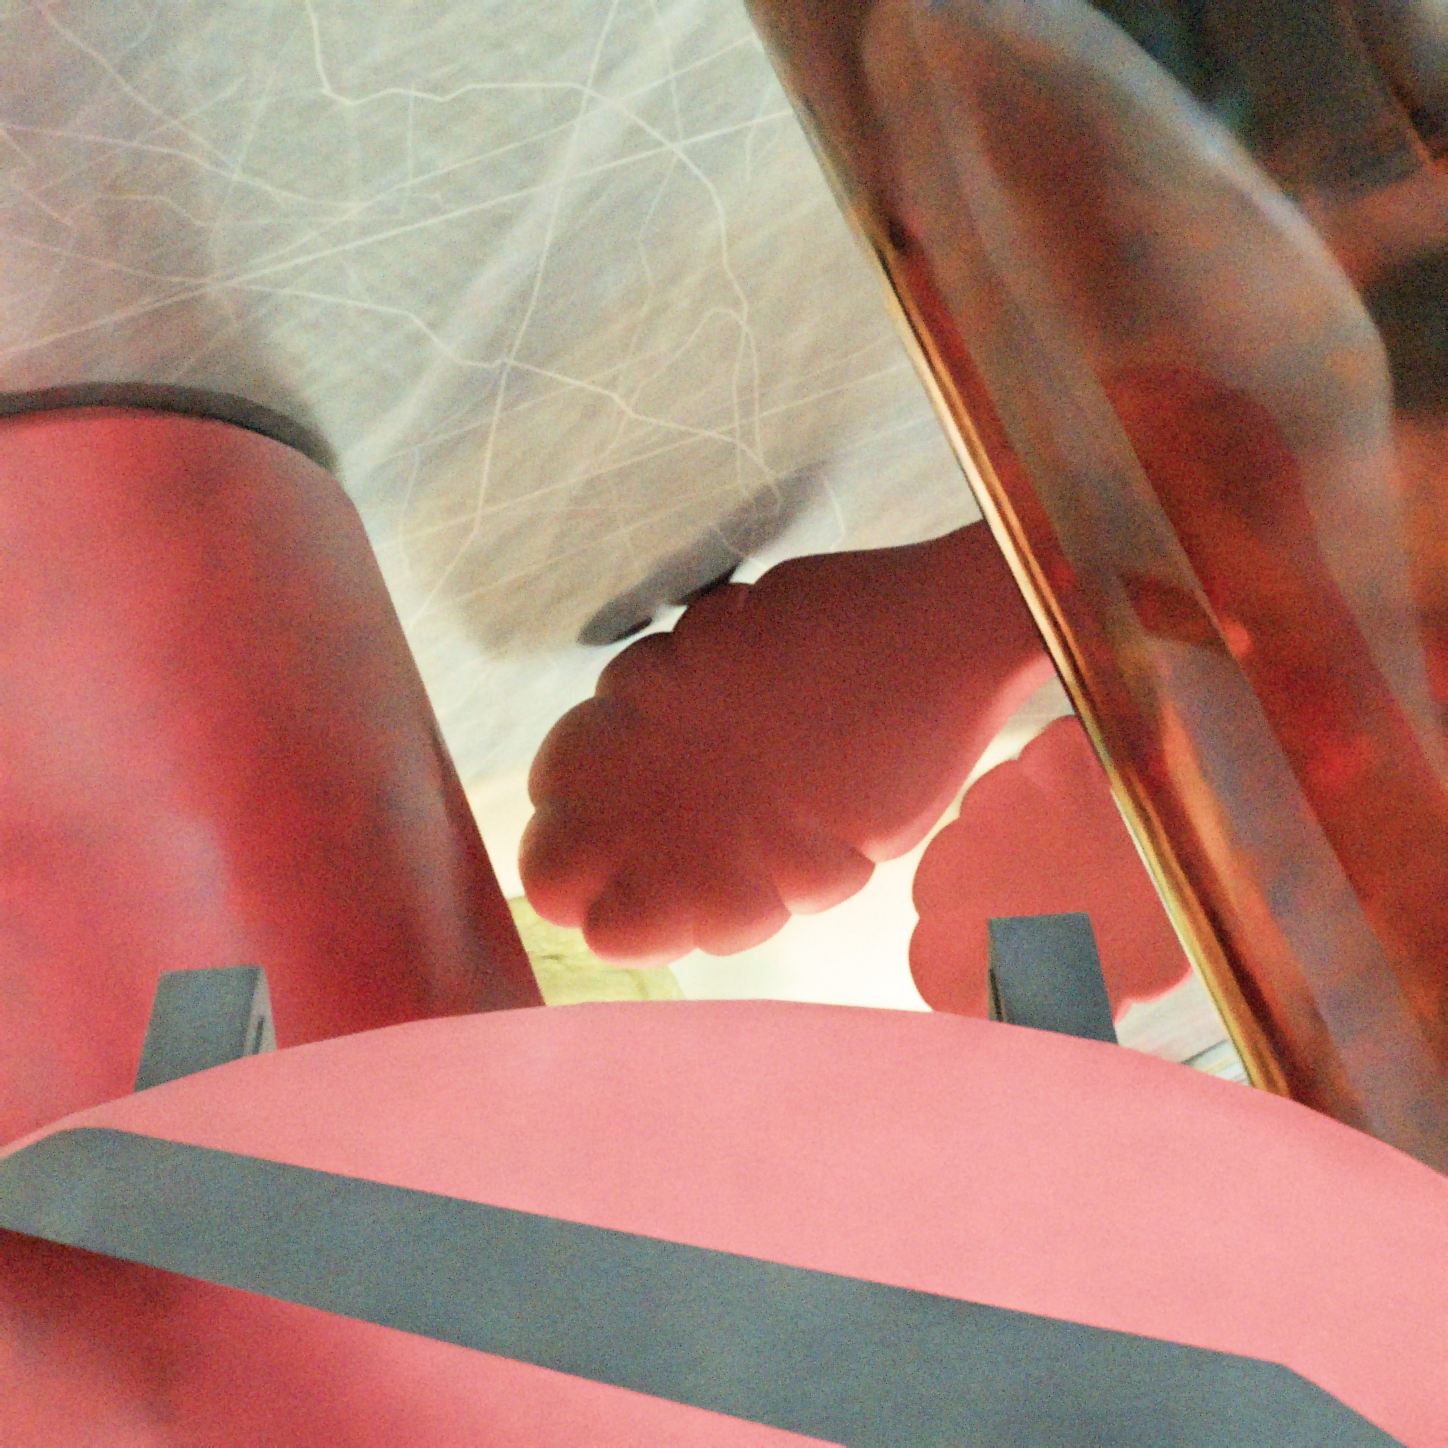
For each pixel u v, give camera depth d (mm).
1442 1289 103
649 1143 101
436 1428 90
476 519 269
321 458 253
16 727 220
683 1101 103
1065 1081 107
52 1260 102
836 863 280
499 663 291
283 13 209
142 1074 135
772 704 284
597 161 234
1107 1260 98
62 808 217
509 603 283
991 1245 97
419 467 259
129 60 207
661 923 285
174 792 219
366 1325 94
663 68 227
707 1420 90
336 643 234
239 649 227
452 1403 91
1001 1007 138
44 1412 95
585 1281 83
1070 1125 104
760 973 373
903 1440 70
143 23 205
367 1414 91
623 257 245
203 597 228
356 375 246
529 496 269
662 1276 82
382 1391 92
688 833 285
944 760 278
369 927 220
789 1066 106
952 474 291
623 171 236
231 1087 109
